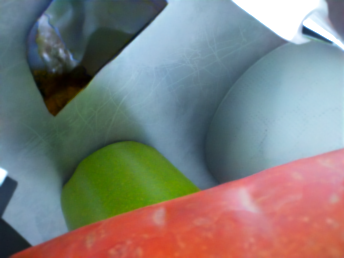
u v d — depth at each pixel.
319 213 0.058
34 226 0.282
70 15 0.201
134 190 0.242
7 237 0.186
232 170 0.292
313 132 0.254
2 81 0.222
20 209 0.270
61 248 0.065
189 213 0.063
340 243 0.055
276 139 0.265
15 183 0.070
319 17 0.106
